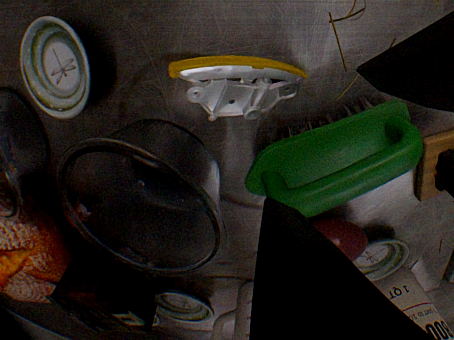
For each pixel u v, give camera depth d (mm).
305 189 153
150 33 181
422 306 212
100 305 87
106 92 171
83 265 121
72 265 116
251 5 205
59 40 145
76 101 150
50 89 142
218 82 165
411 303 218
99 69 167
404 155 165
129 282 132
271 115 218
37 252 86
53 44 143
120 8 171
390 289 246
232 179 212
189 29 191
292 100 222
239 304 191
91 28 162
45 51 139
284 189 157
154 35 182
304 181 195
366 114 207
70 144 157
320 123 223
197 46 194
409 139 174
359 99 241
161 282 189
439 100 55
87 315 79
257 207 220
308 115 228
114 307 89
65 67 148
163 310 172
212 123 203
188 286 201
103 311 87
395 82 59
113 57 171
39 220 112
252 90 190
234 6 201
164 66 187
